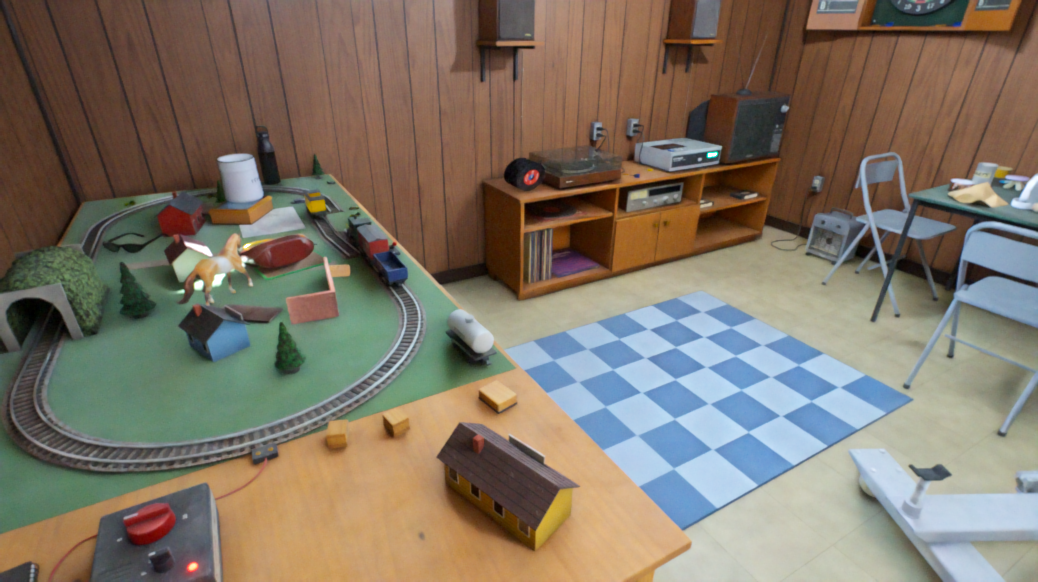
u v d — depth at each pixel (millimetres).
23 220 1599
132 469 867
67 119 2092
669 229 3366
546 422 984
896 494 1607
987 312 2960
